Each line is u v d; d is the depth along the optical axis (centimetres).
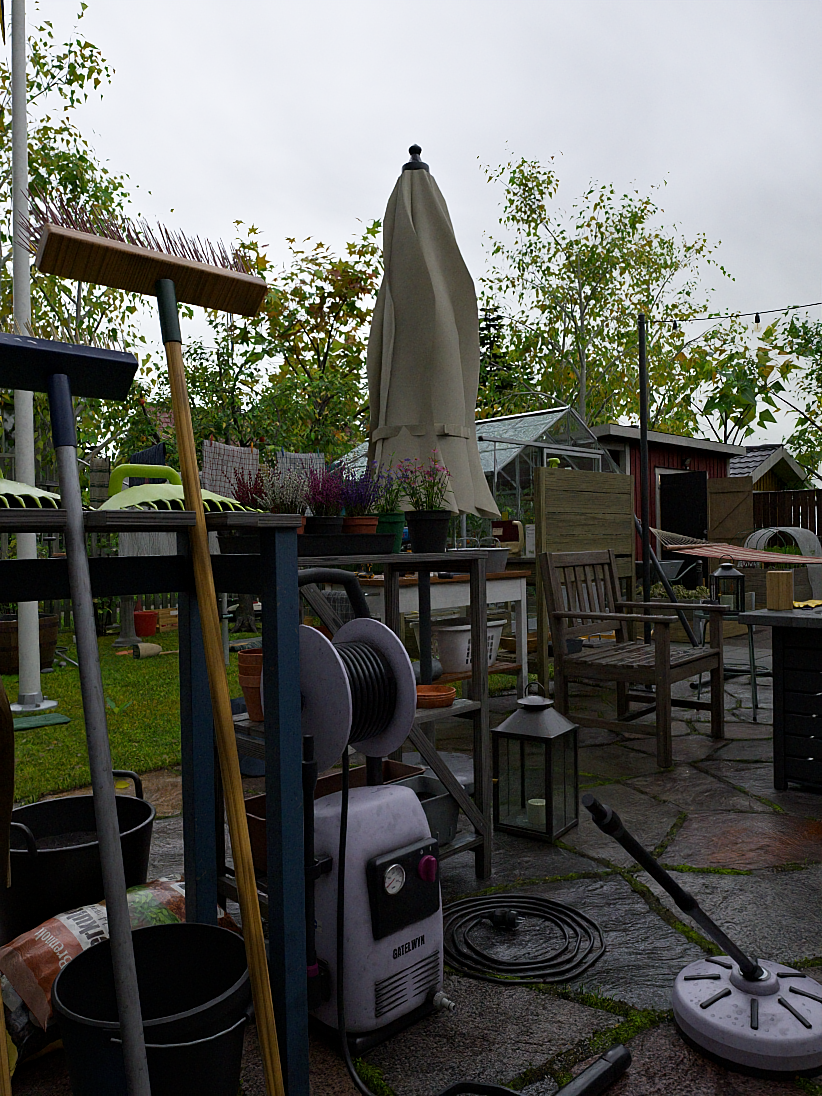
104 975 135.3
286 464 566.5
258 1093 137.4
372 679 161.9
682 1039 150.2
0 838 147.3
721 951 181.7
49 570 132.7
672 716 423.7
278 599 130.0
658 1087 137.0
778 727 296.8
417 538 220.6
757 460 1607.3
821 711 286.7
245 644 750.7
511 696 488.0
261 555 132.6
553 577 365.5
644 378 497.5
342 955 144.1
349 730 151.1
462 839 221.8
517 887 218.4
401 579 374.1
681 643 714.6
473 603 225.3
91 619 101.6
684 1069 141.5
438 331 296.2
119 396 114.9
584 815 274.6
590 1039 149.6
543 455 876.0
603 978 171.9
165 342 119.8
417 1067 143.8
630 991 166.7
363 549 203.0
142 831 190.4
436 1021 157.8
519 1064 144.0
